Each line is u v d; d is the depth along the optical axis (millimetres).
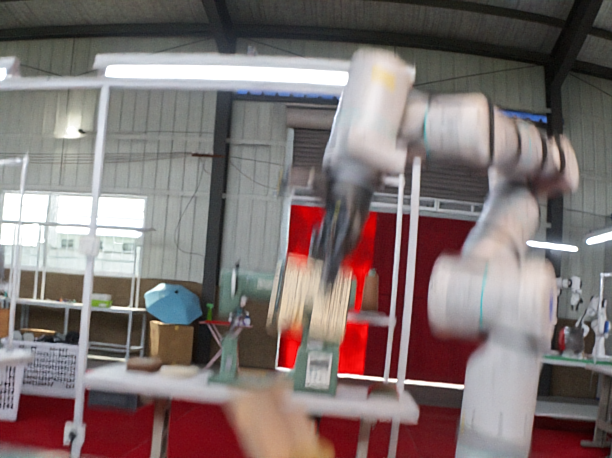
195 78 3171
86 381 2720
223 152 11397
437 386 10740
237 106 11651
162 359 10825
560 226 10128
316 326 1038
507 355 1050
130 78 3244
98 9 11361
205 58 2778
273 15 10914
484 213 1255
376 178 1064
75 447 3347
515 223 1198
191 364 11279
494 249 1159
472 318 1100
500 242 1164
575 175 1262
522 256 1190
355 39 11039
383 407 2460
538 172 1202
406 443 5953
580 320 7006
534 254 10551
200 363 11549
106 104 3269
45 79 3345
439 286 1133
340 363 11268
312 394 2628
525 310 1032
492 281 1075
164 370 2919
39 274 12409
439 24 10158
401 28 10592
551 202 10418
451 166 10761
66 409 6417
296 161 11368
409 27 10490
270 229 11587
